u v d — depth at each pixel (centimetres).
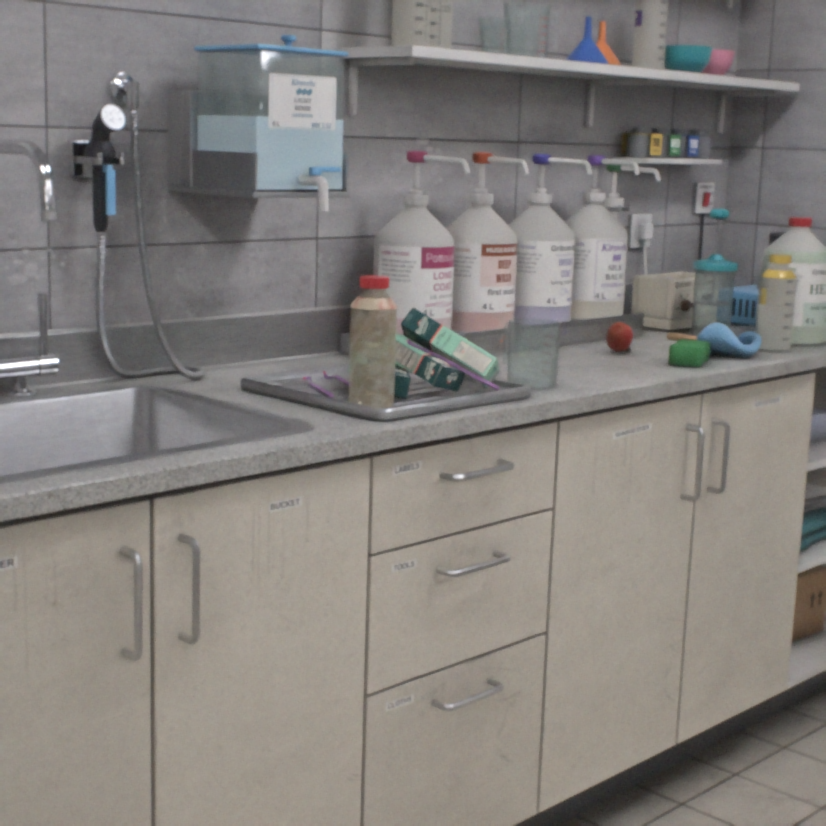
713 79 326.7
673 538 273.9
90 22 231.6
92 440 229.9
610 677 265.9
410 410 217.3
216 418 222.2
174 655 189.0
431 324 235.9
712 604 288.6
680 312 329.2
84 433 228.6
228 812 200.8
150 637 186.9
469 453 225.9
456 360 234.8
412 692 225.4
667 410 265.1
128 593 181.8
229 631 195.3
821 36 351.9
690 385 265.7
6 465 219.3
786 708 337.0
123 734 185.0
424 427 214.3
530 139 315.6
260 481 195.0
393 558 217.0
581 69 291.6
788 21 357.8
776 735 321.3
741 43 368.1
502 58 273.7
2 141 204.9
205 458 186.4
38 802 177.1
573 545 250.4
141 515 181.3
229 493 191.3
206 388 237.3
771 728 325.1
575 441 245.8
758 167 368.8
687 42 352.6
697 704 290.8
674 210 360.4
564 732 257.9
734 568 292.7
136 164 236.4
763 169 367.8
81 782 181.3
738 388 282.2
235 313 263.2
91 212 237.5
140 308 247.8
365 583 213.4
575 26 320.4
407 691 224.5
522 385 239.3
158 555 184.3
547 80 316.5
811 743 317.5
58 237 233.8
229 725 198.2
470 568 224.9
